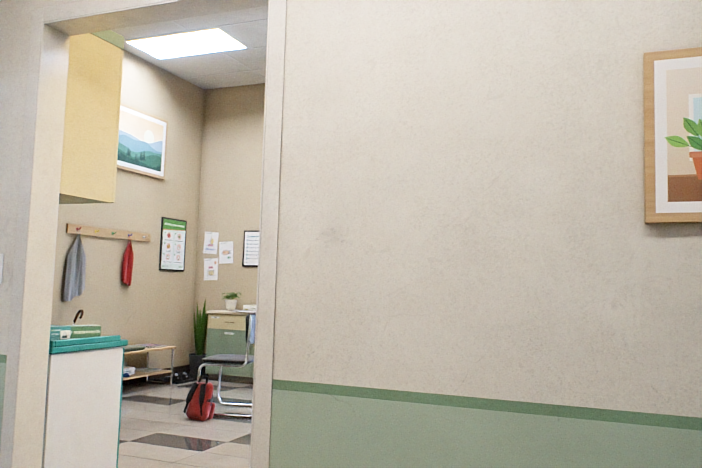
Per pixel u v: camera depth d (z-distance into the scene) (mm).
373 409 1862
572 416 1662
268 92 2082
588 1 1739
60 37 2563
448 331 1802
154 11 2345
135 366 7090
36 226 2452
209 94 8285
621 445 1614
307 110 2030
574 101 1730
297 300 1985
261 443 1981
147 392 6536
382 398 1855
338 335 1924
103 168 2812
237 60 7212
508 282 1753
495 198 1786
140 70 7187
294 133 2040
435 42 1891
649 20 1677
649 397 1600
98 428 2855
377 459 1845
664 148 1620
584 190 1700
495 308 1759
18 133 2493
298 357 1966
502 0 1828
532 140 1762
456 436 1767
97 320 6573
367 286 1903
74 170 2661
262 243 2041
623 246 1653
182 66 7465
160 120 7454
